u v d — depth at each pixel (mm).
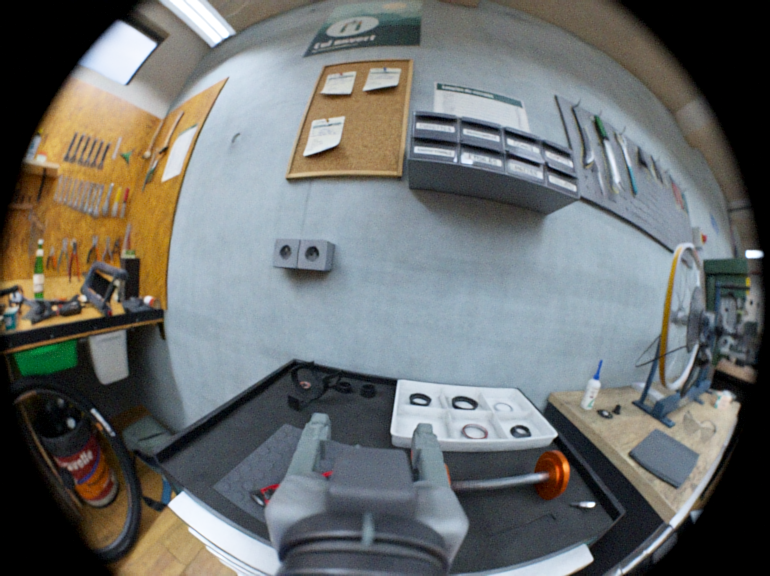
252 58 536
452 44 428
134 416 703
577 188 319
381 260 540
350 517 50
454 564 96
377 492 56
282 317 589
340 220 545
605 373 463
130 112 357
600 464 211
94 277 412
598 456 228
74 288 363
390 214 527
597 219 435
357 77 486
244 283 600
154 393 778
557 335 488
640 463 115
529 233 481
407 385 486
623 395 377
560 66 352
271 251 579
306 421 331
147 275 679
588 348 473
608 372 461
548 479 161
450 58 442
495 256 500
